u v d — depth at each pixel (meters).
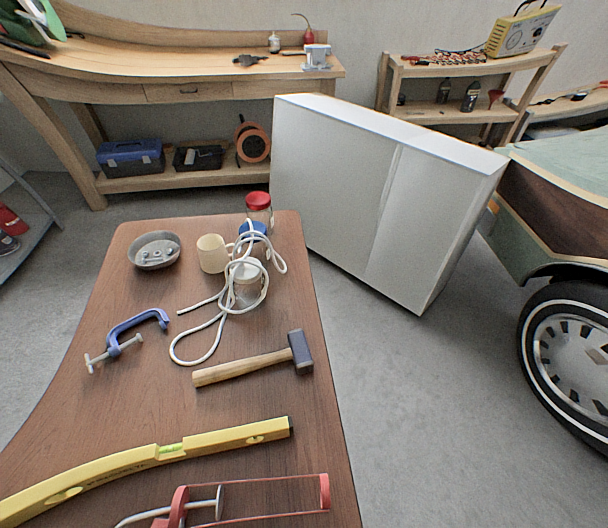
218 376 0.691
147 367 0.726
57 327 1.644
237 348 0.765
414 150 1.337
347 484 0.581
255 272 0.757
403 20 2.251
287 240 1.028
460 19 2.316
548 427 1.370
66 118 2.389
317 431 0.643
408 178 1.405
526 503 1.203
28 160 2.574
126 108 2.379
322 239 1.897
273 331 0.798
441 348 1.612
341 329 1.675
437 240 1.433
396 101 2.281
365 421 1.367
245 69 1.846
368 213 1.613
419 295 1.613
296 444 0.626
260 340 0.780
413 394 1.450
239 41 2.165
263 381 0.711
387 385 1.477
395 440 1.317
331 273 1.942
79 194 2.444
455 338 1.653
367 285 1.883
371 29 2.255
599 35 2.627
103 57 1.865
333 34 2.241
